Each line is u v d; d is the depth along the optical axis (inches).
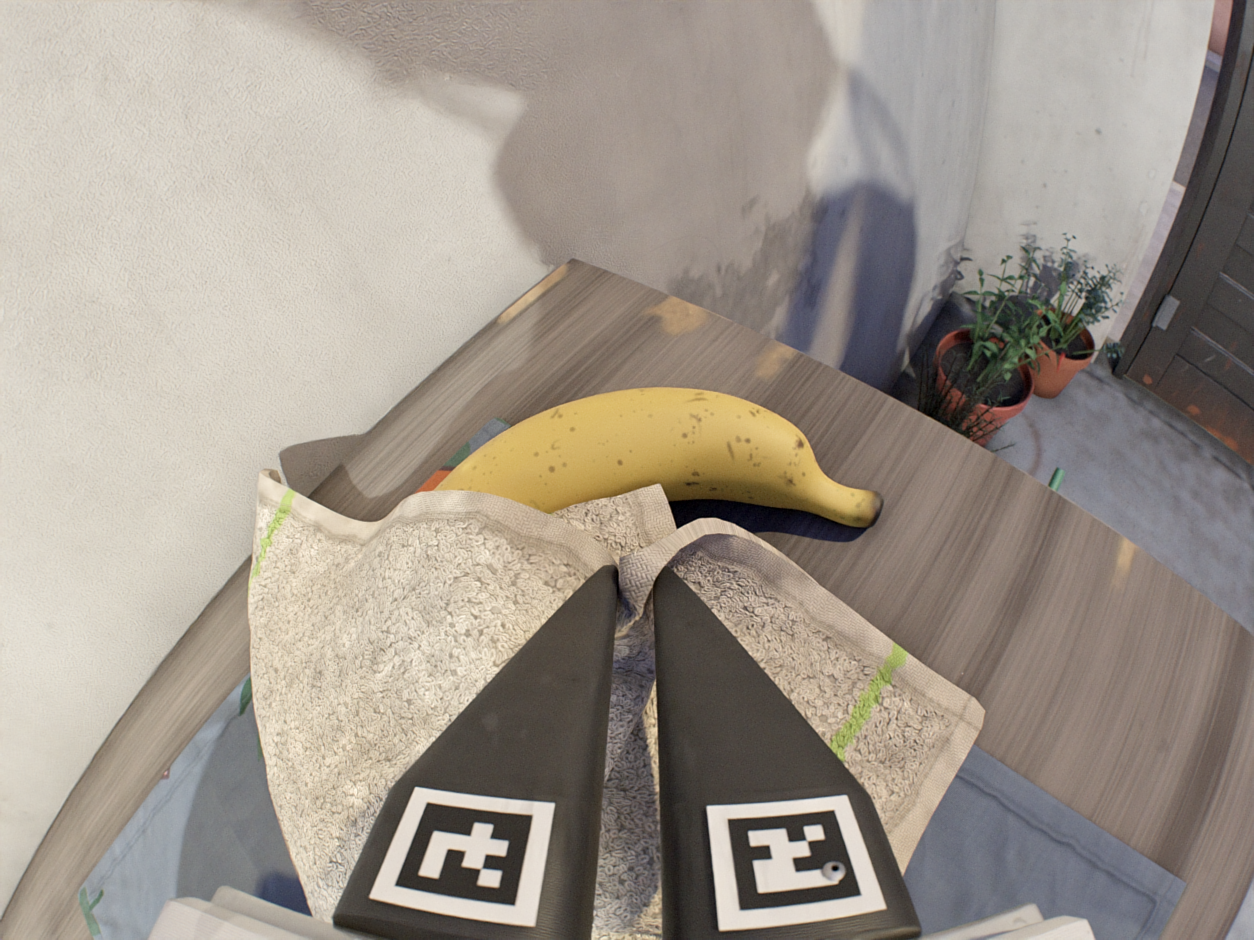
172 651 8.34
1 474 4.63
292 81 5.68
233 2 4.29
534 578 5.48
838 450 7.18
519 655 3.72
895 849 4.05
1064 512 5.88
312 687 5.89
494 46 7.58
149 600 7.59
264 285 7.13
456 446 8.65
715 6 10.22
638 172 11.72
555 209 10.66
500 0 7.07
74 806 6.10
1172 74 17.72
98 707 7.14
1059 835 3.88
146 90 4.17
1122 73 21.15
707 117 12.27
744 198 15.24
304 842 4.56
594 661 3.69
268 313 7.41
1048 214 35.39
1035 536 5.84
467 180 8.85
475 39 7.27
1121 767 4.01
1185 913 2.54
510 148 9.09
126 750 6.69
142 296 5.65
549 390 8.87
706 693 3.25
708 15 10.26
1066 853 3.72
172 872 5.32
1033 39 24.89
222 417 7.57
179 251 5.80
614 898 3.73
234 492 8.32
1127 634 4.80
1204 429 34.13
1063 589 5.38
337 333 8.56
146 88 4.15
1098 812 3.85
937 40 20.02
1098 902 3.22
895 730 4.97
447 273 9.63
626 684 4.89
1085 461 36.69
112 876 5.23
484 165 8.92
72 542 6.01
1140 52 18.67
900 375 45.49
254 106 5.49
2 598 5.02
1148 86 20.11
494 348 9.74
